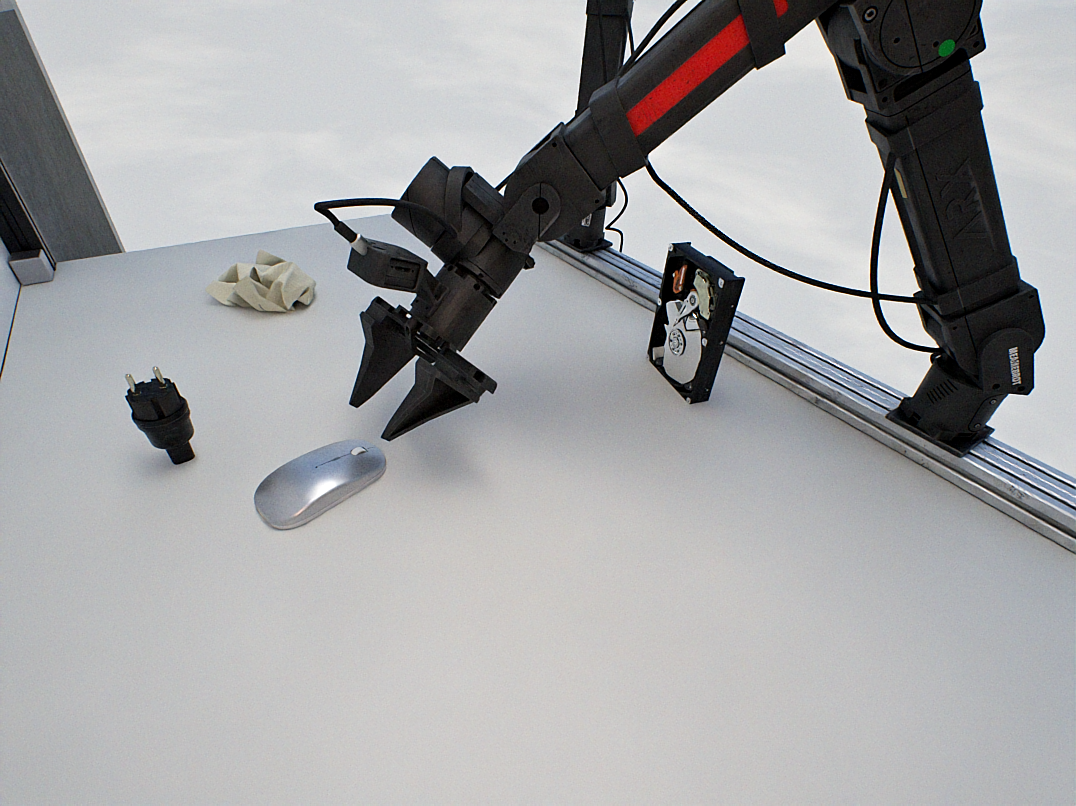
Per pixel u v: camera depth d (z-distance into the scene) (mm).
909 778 300
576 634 362
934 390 485
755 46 332
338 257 875
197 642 348
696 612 379
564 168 387
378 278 379
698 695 333
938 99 339
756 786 295
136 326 671
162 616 361
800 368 593
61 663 334
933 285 426
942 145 354
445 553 412
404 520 436
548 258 907
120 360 608
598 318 736
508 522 439
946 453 491
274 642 350
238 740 303
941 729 322
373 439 515
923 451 512
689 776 297
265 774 290
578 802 285
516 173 393
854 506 468
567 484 476
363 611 370
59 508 433
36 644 343
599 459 505
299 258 866
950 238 388
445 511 446
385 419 541
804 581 403
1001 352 421
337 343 657
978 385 449
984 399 461
